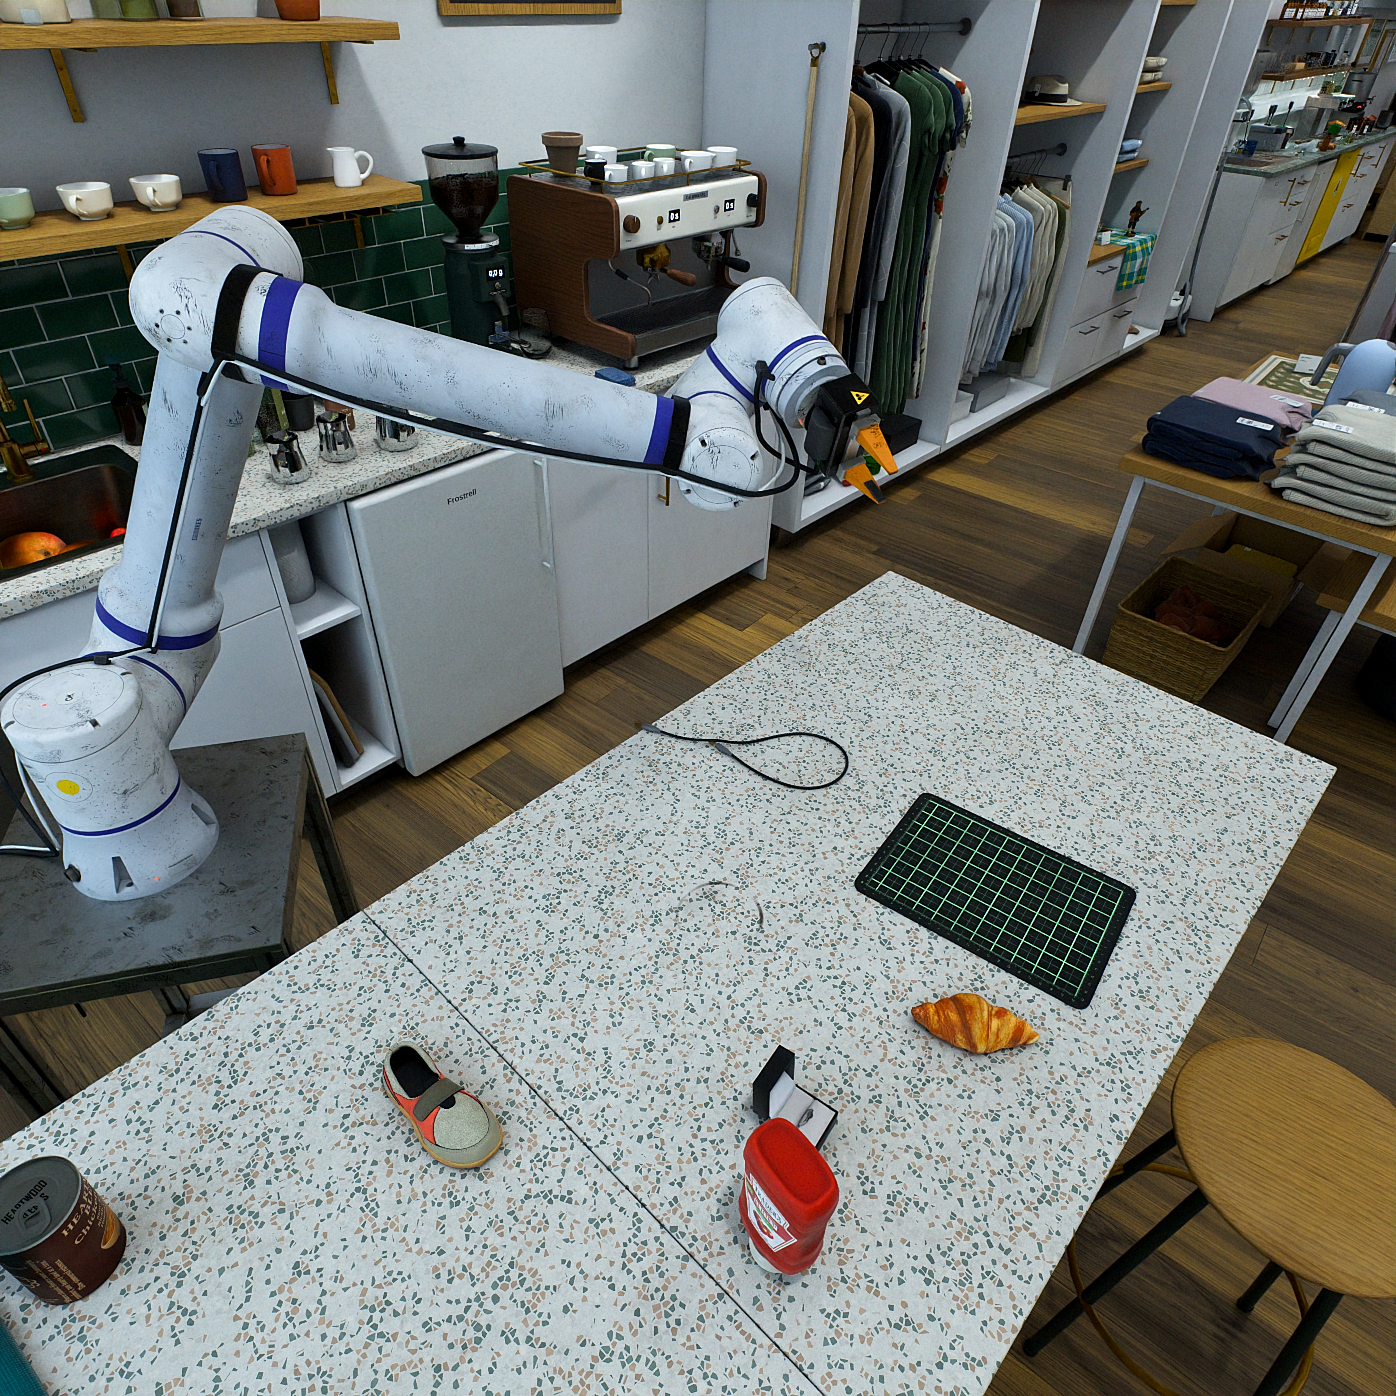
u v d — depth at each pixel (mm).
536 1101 933
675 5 2781
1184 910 1147
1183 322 6231
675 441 1007
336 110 2223
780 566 3589
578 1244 830
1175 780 1334
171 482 1138
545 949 1077
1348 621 2462
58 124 1857
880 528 3857
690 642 3169
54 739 1115
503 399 981
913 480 4232
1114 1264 1359
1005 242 3840
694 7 2834
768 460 3173
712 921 1115
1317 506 2391
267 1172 872
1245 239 6034
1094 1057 987
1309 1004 2104
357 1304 788
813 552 3683
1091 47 4046
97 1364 750
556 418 997
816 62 2659
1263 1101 1228
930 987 1050
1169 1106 1904
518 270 2689
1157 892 1169
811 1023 1010
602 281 2611
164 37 1728
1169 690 2993
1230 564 3297
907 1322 789
